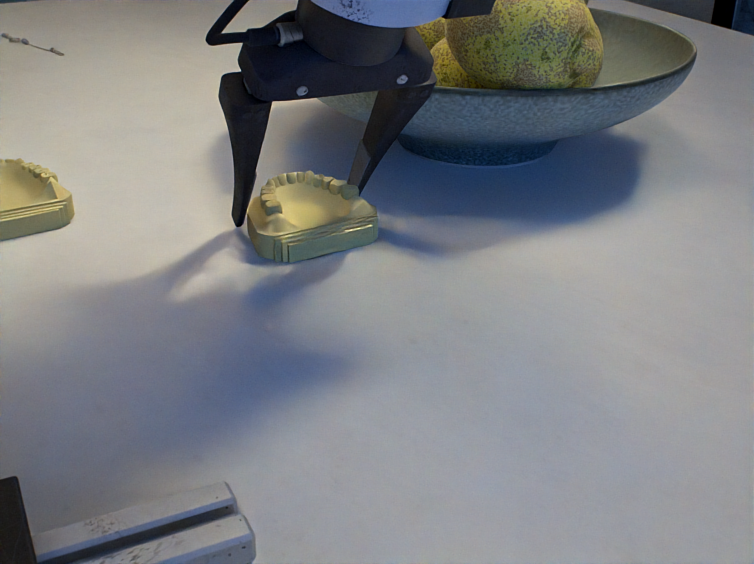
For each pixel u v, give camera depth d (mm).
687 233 556
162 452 363
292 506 337
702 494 345
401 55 450
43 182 552
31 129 716
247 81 443
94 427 377
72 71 870
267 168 645
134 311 463
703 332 451
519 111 539
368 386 406
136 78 850
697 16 2305
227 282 492
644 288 492
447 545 320
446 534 325
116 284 489
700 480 352
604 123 574
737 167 659
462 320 459
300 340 440
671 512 336
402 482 349
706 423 385
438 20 687
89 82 837
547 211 583
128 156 664
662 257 526
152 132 712
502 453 365
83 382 406
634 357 430
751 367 423
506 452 366
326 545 319
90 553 278
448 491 345
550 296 482
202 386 405
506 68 526
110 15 1098
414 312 466
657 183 629
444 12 404
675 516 334
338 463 359
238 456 362
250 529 283
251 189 515
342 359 426
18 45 961
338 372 416
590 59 526
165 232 548
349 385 407
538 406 394
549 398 400
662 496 344
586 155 677
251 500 339
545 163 661
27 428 376
